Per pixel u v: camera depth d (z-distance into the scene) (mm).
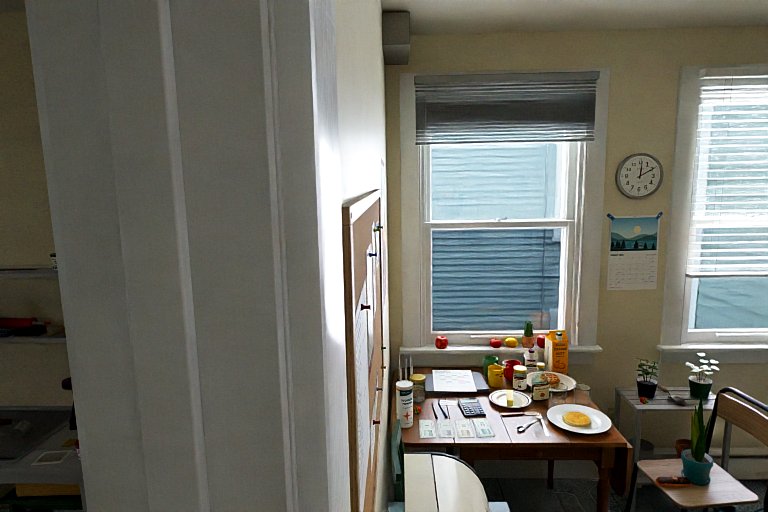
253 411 279
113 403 281
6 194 2313
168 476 274
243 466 285
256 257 265
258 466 284
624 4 2235
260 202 261
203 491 279
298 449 303
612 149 2709
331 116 340
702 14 2396
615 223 2768
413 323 2877
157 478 274
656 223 2761
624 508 2718
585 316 2839
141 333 261
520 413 2277
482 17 2381
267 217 262
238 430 281
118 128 245
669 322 2829
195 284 269
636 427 2560
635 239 2778
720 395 2358
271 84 265
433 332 2941
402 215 2781
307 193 278
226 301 270
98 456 287
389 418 2701
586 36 2623
